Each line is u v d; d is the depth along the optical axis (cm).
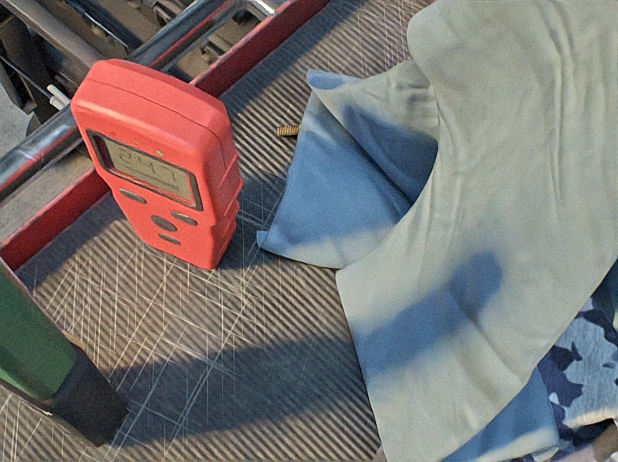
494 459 48.4
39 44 128.5
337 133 57.6
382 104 50.0
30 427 52.2
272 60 61.4
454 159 45.7
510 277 39.4
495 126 40.5
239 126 59.5
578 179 33.3
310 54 61.5
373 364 51.4
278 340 54.2
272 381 53.3
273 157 58.7
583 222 33.9
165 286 55.4
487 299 41.7
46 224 54.8
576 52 32.3
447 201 46.8
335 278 55.7
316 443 52.0
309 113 58.4
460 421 45.8
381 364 50.9
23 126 157.0
